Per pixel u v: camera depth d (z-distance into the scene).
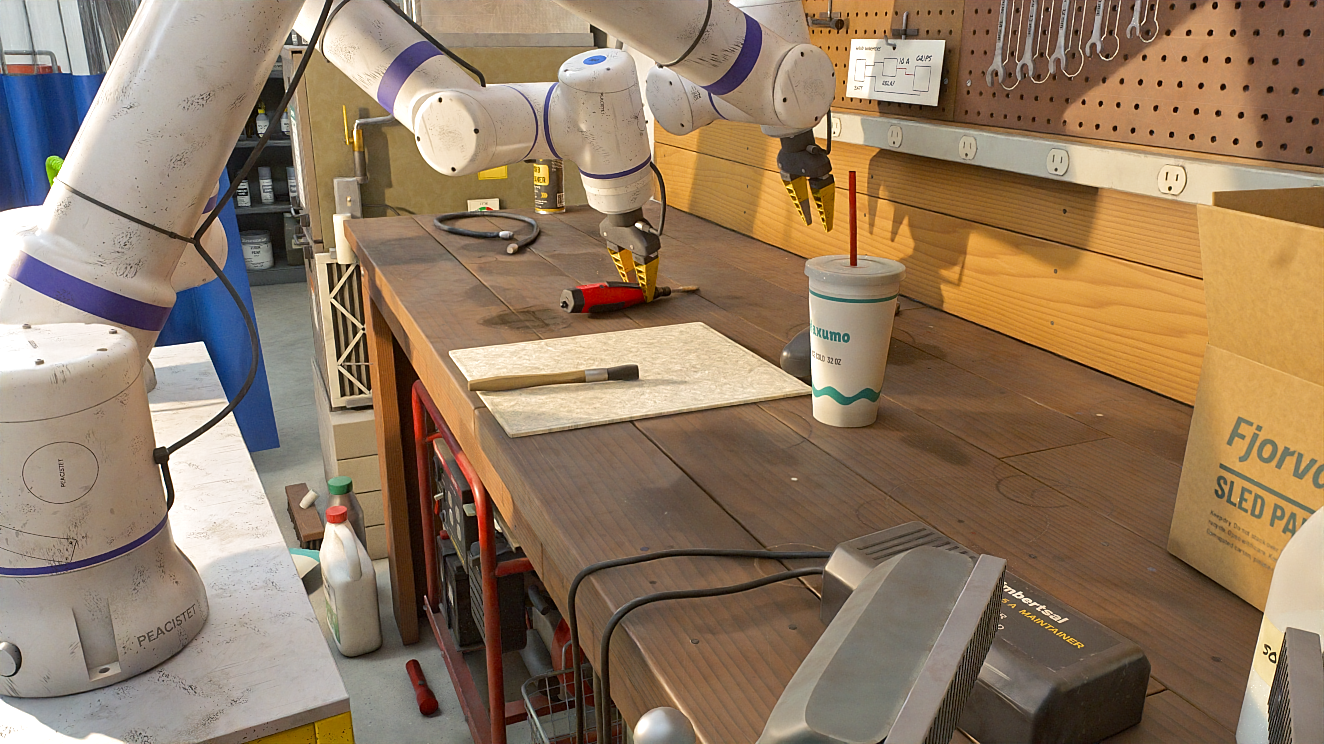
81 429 0.818
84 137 0.959
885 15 1.481
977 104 1.323
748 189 1.943
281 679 0.876
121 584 0.872
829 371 1.004
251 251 5.506
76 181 0.952
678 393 1.101
